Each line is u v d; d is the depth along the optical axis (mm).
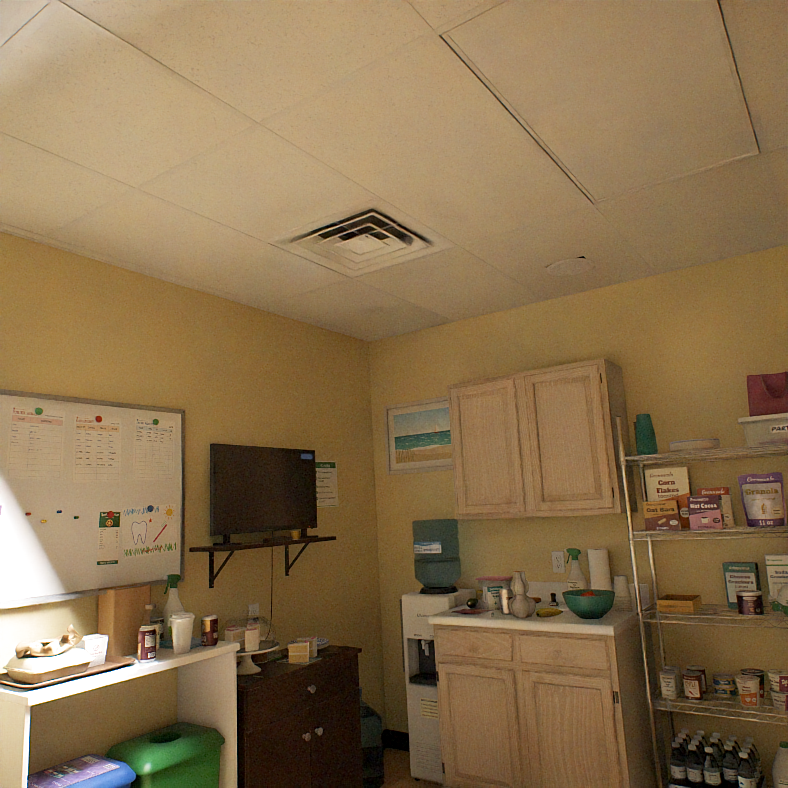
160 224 2571
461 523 3929
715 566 3123
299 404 3832
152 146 2033
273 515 3344
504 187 2412
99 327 2844
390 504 4241
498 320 3943
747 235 2980
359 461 4227
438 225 2709
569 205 2587
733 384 3168
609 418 3191
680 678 2988
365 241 2902
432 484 4077
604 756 2728
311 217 2576
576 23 1603
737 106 1982
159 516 2938
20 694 2067
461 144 2111
